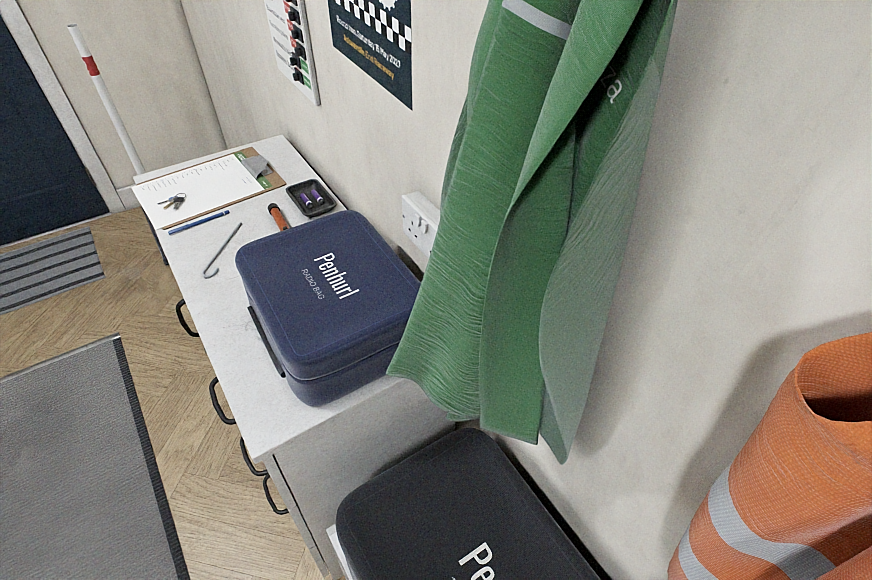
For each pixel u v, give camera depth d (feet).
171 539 4.906
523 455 3.249
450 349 2.088
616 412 2.225
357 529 2.812
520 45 1.302
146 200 4.201
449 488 3.009
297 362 2.592
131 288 7.209
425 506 2.940
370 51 2.849
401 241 3.584
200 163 4.593
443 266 1.839
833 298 1.268
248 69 5.350
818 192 1.203
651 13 1.274
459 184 1.610
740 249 1.429
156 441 5.618
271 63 4.561
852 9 1.019
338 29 3.091
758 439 1.237
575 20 1.185
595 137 1.543
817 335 1.339
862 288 1.203
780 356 1.453
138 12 6.920
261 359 3.132
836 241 1.211
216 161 4.617
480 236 1.692
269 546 4.893
